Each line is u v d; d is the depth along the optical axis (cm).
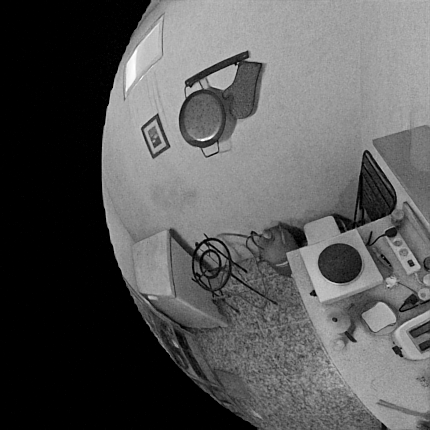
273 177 138.7
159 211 91.6
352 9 96.1
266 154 125.8
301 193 160.1
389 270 97.0
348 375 60.7
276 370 103.9
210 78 78.9
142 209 76.2
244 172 124.1
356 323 78.7
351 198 190.7
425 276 92.7
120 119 32.0
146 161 69.3
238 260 169.1
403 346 59.5
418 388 57.6
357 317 80.7
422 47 69.1
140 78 40.6
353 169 170.7
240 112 96.2
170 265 77.8
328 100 125.6
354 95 131.9
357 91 131.1
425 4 59.1
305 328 140.5
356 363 65.5
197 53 65.5
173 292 64.4
